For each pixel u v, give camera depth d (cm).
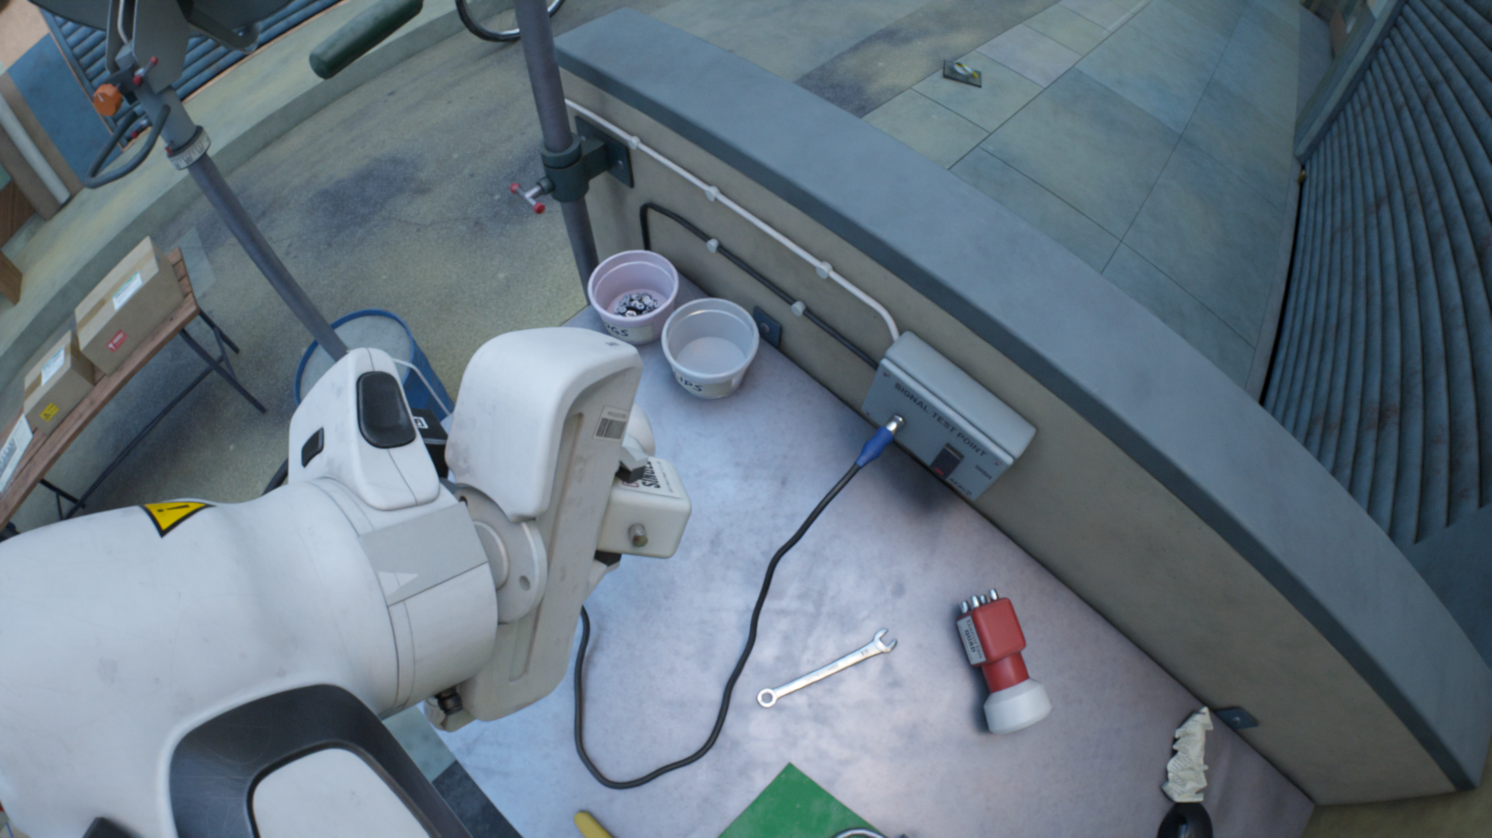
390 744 12.9
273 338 163.1
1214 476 36.4
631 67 59.3
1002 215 48.9
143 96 52.9
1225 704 45.8
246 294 172.6
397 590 16.2
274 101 213.9
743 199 57.0
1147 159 219.9
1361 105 171.7
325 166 206.6
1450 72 87.9
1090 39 277.9
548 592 27.2
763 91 57.0
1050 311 43.6
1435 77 98.8
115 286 102.1
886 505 60.6
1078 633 53.1
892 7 274.3
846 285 52.9
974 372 48.7
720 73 58.7
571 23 258.7
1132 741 46.8
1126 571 48.0
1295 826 38.0
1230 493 35.7
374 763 11.5
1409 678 26.0
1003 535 58.8
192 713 9.3
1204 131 239.6
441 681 17.9
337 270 177.3
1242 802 41.2
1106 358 41.5
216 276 177.3
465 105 223.5
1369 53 169.4
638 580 56.3
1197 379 40.7
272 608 12.6
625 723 49.2
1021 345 42.7
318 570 14.5
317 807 9.6
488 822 101.2
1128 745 46.6
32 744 5.4
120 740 7.4
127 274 103.9
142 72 48.1
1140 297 178.1
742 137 52.9
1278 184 224.2
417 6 36.3
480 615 19.0
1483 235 62.6
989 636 48.5
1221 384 40.6
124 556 9.7
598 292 68.9
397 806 11.2
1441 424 62.4
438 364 159.2
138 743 7.7
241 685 10.7
